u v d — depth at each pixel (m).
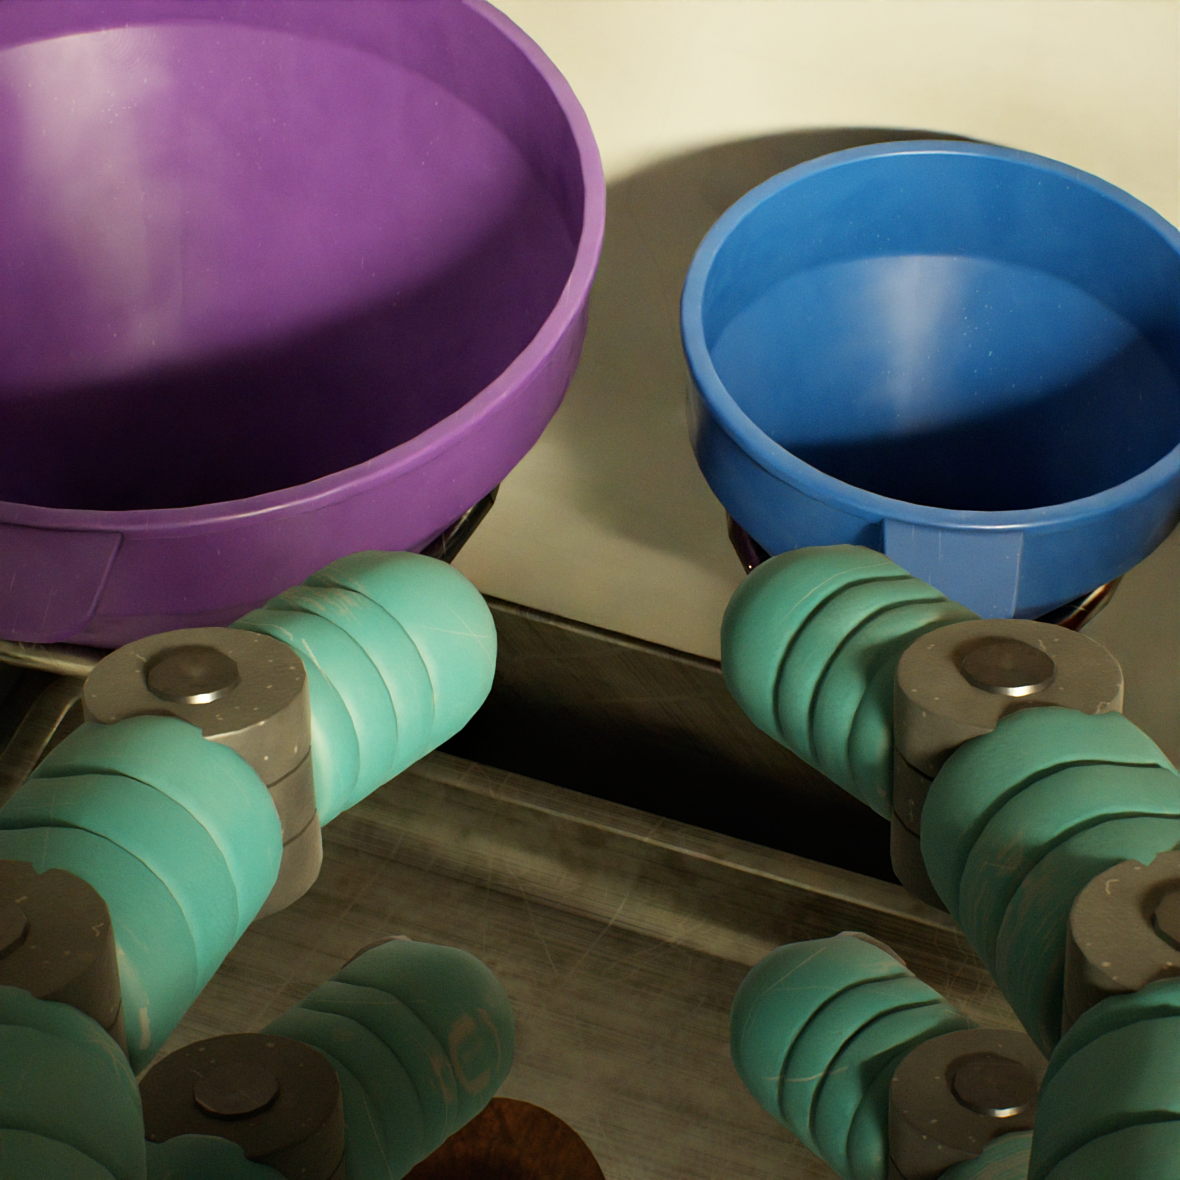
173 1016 0.208
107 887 0.204
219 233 0.588
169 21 0.576
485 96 0.557
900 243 0.549
